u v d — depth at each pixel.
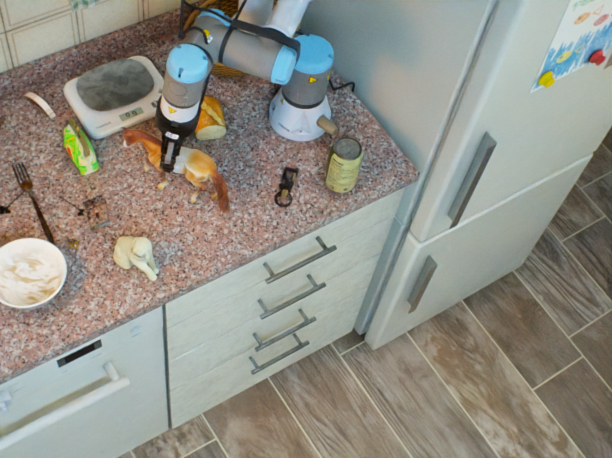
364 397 2.465
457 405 2.484
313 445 2.372
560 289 2.737
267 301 1.913
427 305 2.437
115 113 1.740
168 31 1.894
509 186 2.024
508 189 2.038
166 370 1.931
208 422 2.371
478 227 2.136
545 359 2.597
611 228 2.892
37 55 1.751
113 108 1.736
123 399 1.893
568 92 1.766
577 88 1.777
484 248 2.313
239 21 1.394
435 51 1.615
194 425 2.361
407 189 1.927
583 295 2.736
